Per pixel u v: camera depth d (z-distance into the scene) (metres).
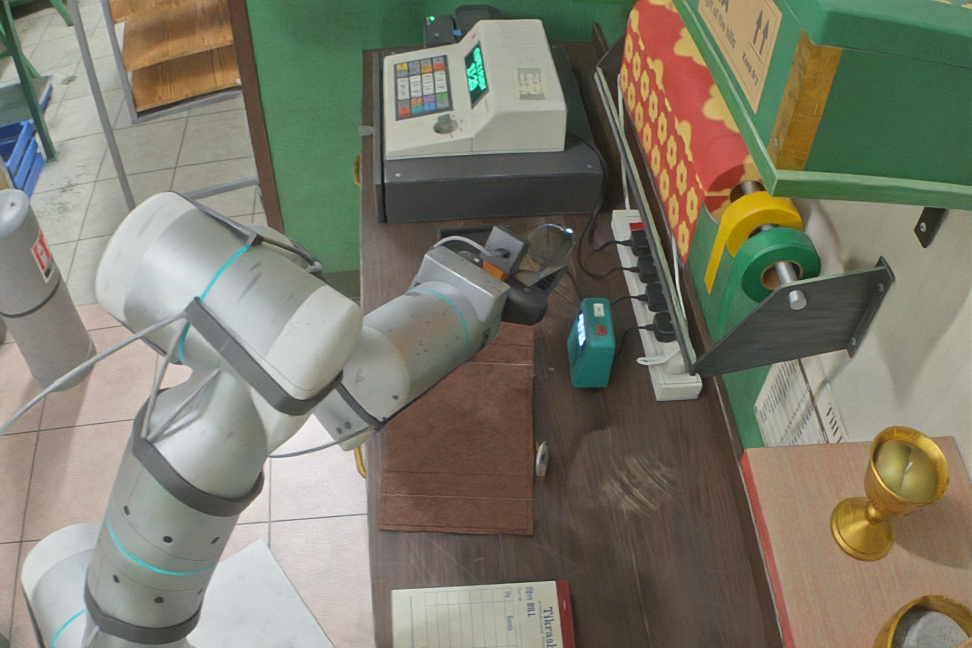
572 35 1.789
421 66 1.470
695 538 1.182
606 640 1.109
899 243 0.725
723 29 0.555
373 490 1.197
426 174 1.363
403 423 1.247
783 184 0.517
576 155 1.401
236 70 2.942
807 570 0.607
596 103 1.632
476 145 1.372
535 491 1.206
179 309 0.558
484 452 1.229
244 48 1.697
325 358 0.572
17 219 1.807
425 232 1.432
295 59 1.756
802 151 0.501
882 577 0.607
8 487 2.142
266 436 0.619
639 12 0.990
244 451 0.615
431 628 1.098
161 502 0.616
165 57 2.703
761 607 1.130
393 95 1.436
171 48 2.724
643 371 1.311
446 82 1.435
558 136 1.372
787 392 1.017
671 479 1.224
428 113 1.396
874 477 0.545
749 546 1.161
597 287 1.387
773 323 0.805
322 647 1.209
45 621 0.779
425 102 1.407
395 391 0.874
